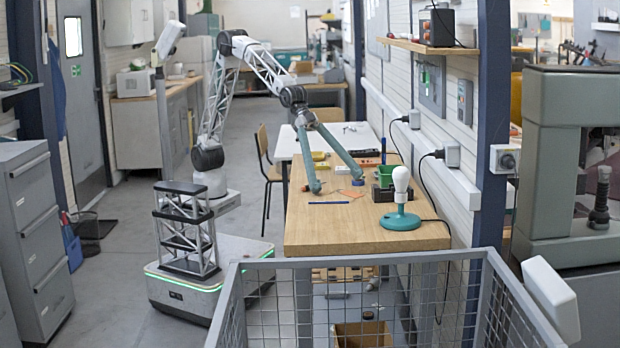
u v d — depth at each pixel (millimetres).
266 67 2323
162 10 6495
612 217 1747
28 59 3496
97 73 5202
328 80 5989
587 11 6916
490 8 1424
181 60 7598
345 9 6602
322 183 2246
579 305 1693
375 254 1550
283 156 3414
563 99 1589
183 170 6090
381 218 1776
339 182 2263
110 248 3932
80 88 4836
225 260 3027
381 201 1984
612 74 1573
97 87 5238
